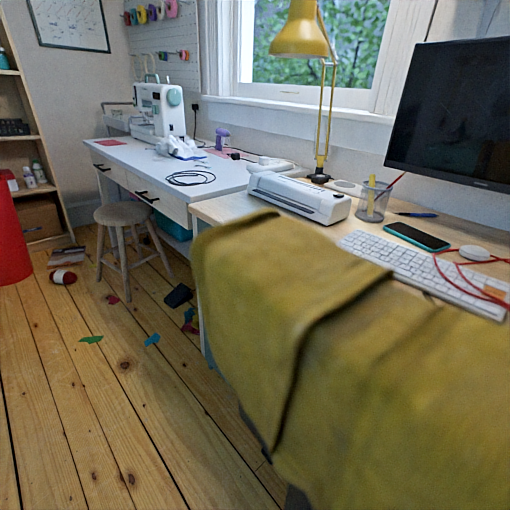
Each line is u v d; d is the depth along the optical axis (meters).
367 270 0.296
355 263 0.308
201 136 1.828
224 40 1.452
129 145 1.526
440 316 0.248
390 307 0.265
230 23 1.432
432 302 0.268
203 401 1.132
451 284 0.552
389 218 0.864
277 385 0.302
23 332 1.389
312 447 0.317
